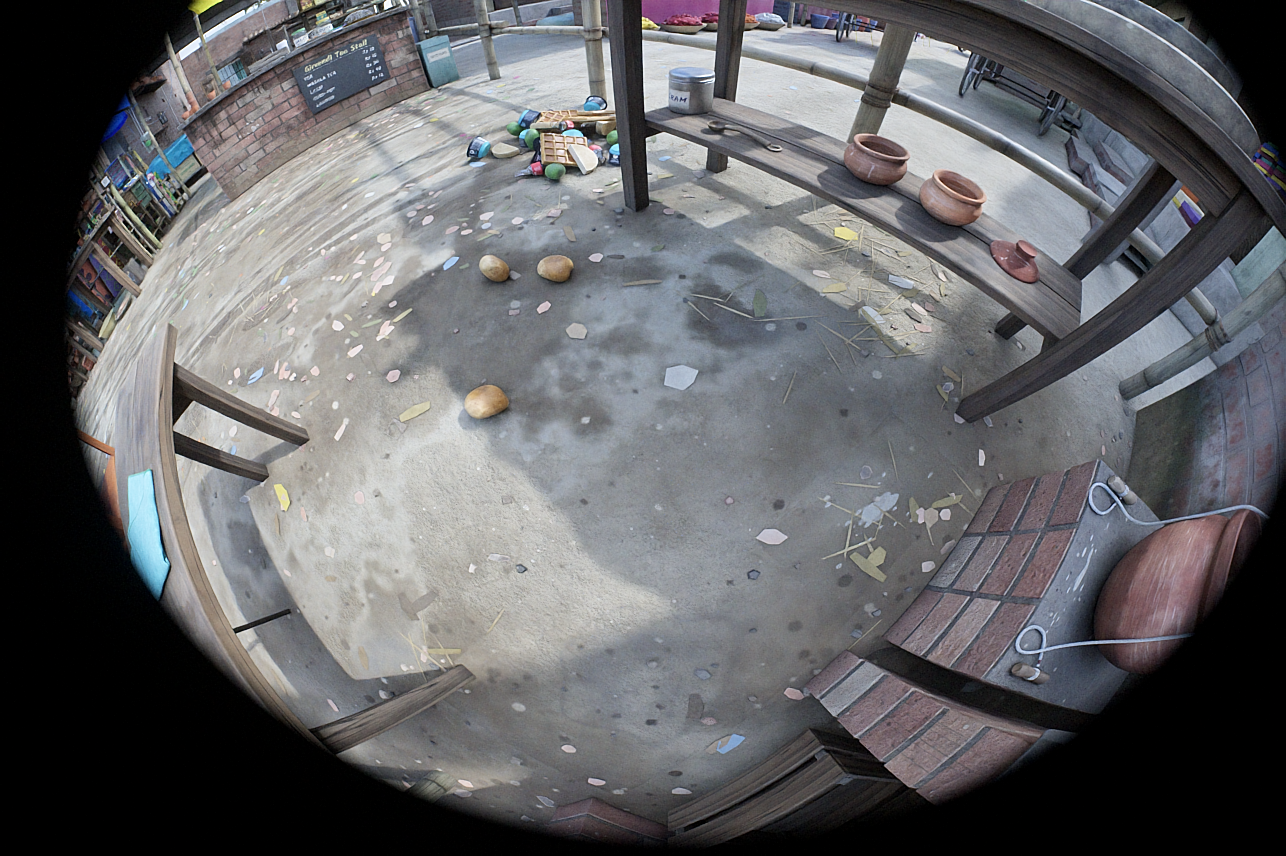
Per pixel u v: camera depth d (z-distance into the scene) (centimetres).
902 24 30.0
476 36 385.6
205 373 64.0
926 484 61.8
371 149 145.5
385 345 76.6
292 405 64.0
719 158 113.6
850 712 24.3
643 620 47.1
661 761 25.8
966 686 31.1
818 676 38.2
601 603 48.6
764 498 61.3
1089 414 68.5
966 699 28.6
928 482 62.0
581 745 27.5
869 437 68.2
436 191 114.6
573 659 41.0
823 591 50.2
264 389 65.2
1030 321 50.0
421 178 121.2
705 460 65.5
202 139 85.6
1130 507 28.5
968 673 21.0
